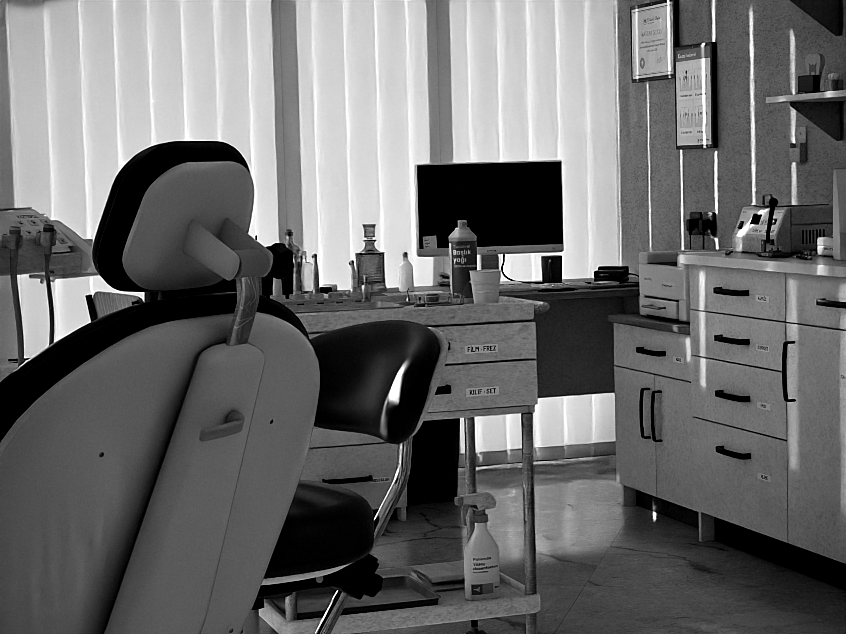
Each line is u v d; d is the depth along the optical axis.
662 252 5.960
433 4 6.771
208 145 2.168
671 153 6.618
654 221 6.780
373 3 6.697
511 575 5.169
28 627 2.132
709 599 4.817
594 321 6.831
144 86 6.446
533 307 3.877
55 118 6.362
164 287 2.154
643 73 6.756
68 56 6.354
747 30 6.042
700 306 5.437
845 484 4.719
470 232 4.107
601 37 7.007
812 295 4.826
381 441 5.955
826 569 4.954
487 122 6.879
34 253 3.209
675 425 5.725
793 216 5.268
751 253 5.402
